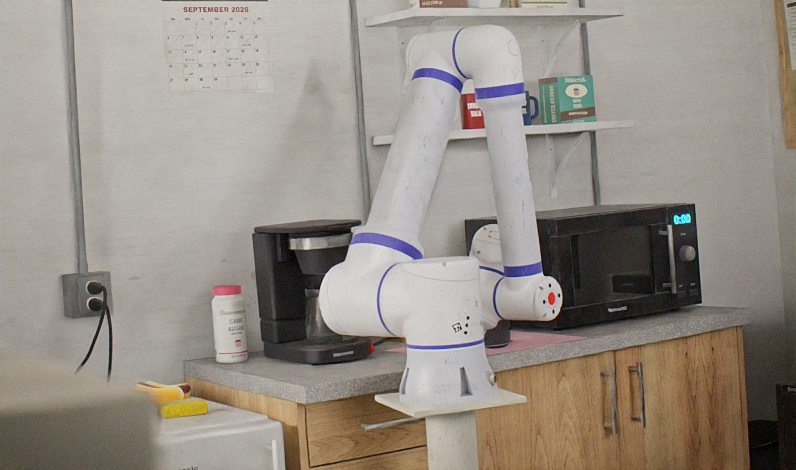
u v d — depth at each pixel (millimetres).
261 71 3668
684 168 4411
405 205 3062
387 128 3851
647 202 4312
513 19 3924
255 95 3653
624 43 4338
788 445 3546
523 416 3278
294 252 3402
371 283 2932
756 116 4611
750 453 3931
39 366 471
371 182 3804
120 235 3413
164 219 3479
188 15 3578
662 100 4394
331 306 2988
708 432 3582
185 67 3557
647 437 3471
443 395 2776
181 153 3525
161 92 3517
